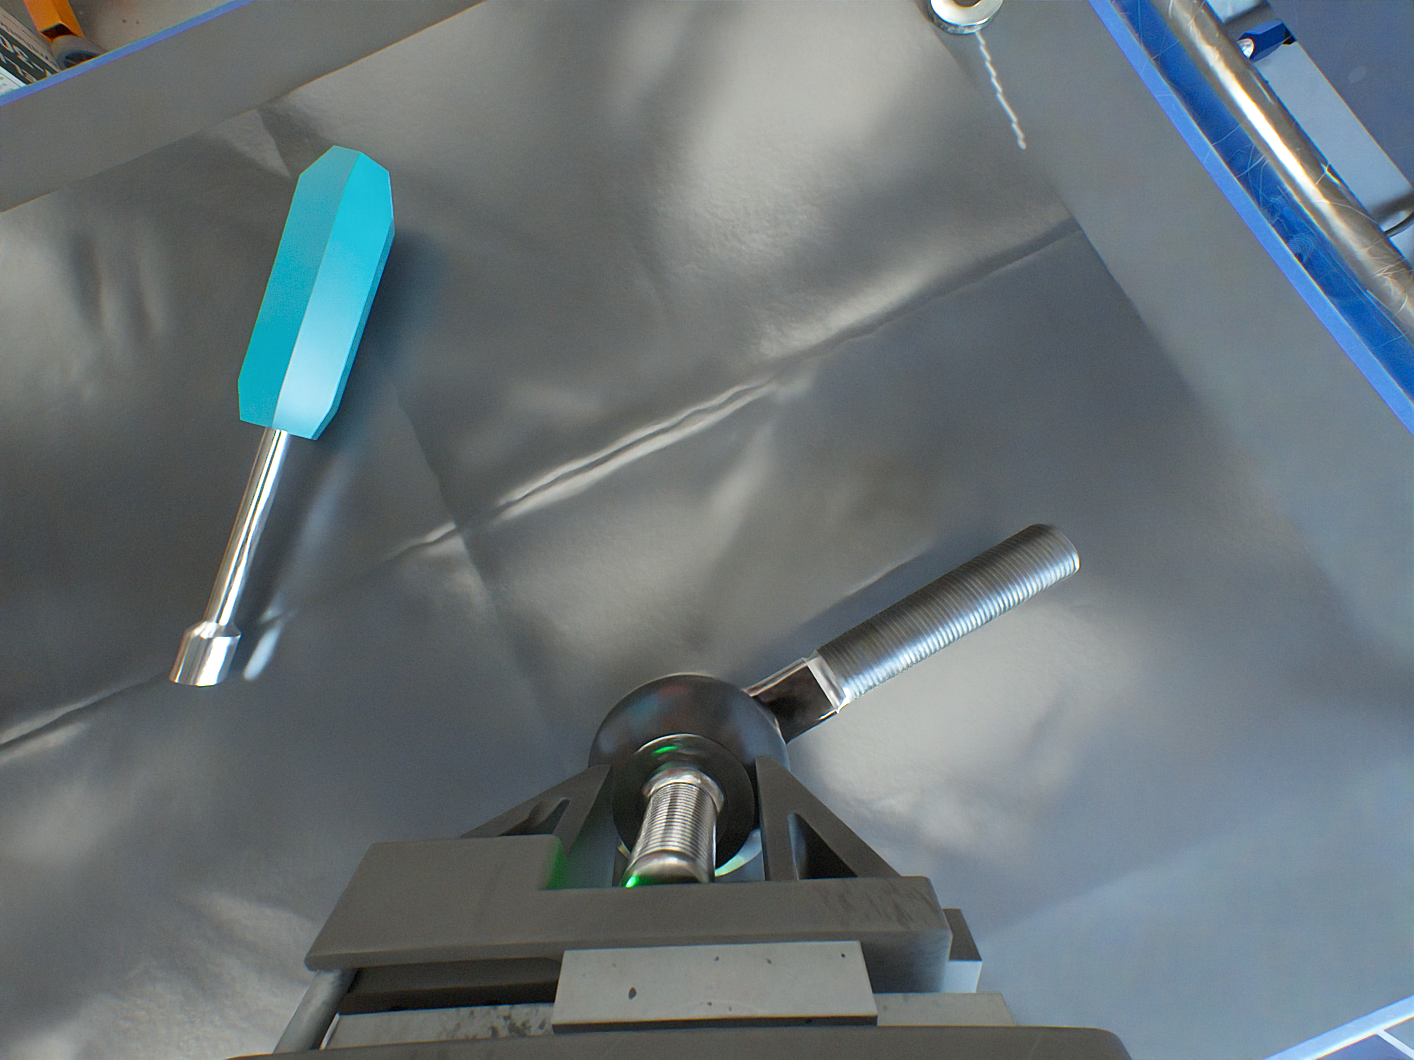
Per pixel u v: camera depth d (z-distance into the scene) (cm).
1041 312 19.6
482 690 19.0
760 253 20.4
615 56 21.7
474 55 22.0
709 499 19.4
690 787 12.0
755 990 7.3
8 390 21.2
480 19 22.2
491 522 19.4
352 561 19.5
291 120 22.0
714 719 14.1
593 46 21.8
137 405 20.9
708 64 21.4
